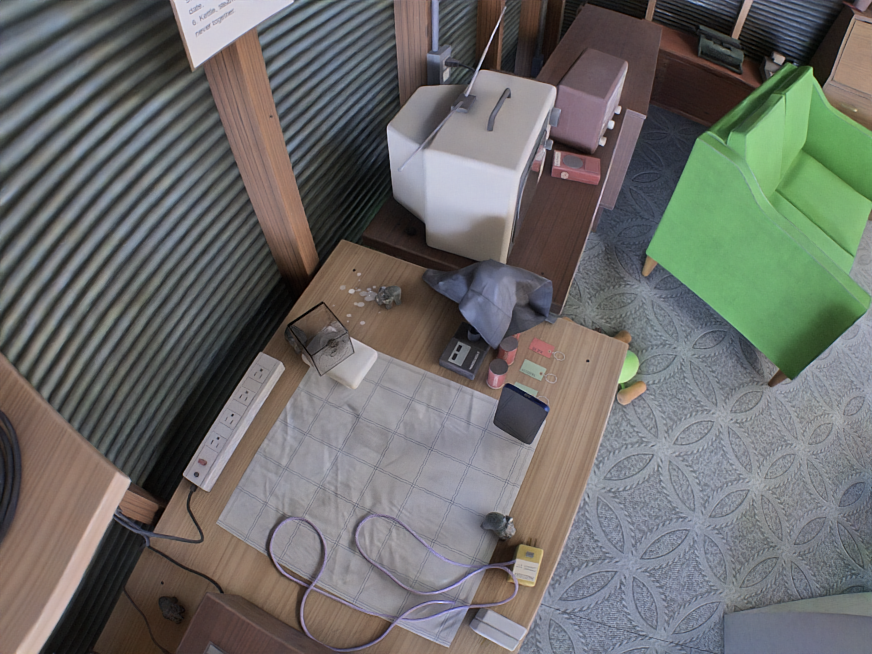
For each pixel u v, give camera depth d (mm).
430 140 898
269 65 767
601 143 1282
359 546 732
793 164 1972
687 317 1958
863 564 1333
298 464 808
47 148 435
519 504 769
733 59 2250
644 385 1753
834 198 1822
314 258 1028
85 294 590
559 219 1170
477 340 912
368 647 650
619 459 1654
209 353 943
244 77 613
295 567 716
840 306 1256
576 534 1524
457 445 823
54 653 647
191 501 769
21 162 407
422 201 1047
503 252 1028
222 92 657
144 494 768
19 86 365
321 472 801
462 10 1416
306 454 817
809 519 1455
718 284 1711
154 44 512
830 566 1345
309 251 997
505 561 721
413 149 942
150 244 684
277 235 948
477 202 933
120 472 268
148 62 523
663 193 2359
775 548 1416
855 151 1811
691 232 1680
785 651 958
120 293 660
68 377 596
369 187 1354
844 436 1620
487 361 906
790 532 1440
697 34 2325
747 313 1659
